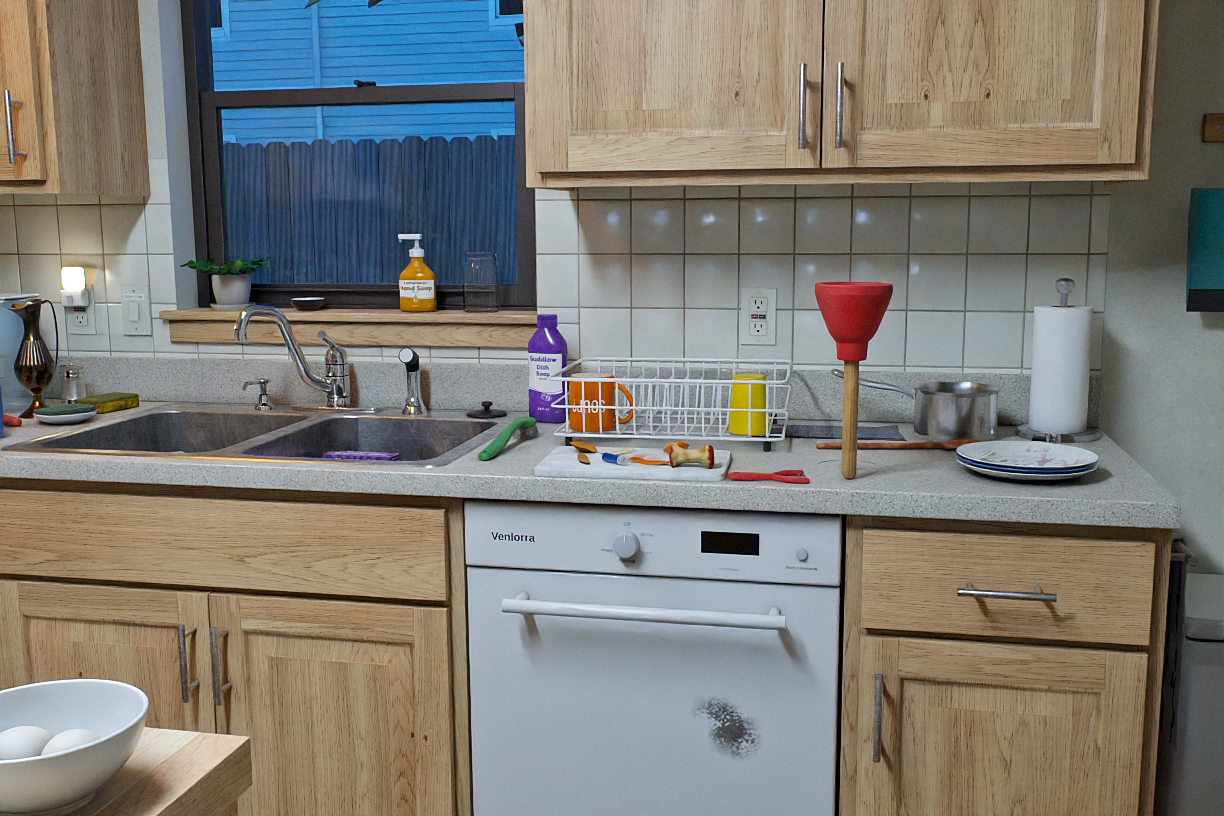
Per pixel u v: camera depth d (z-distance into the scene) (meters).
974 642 1.778
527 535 1.897
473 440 2.163
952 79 1.934
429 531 1.926
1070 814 1.783
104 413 2.511
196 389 2.644
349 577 1.969
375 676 1.988
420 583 1.944
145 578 2.051
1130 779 1.752
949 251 2.286
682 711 1.894
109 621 2.083
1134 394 2.255
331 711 2.016
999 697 1.780
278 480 1.952
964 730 1.794
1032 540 1.729
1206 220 2.109
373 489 1.919
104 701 0.880
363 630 1.979
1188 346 2.222
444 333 2.511
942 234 2.283
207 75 2.686
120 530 2.047
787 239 2.346
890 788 1.831
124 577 2.059
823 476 1.853
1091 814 1.777
